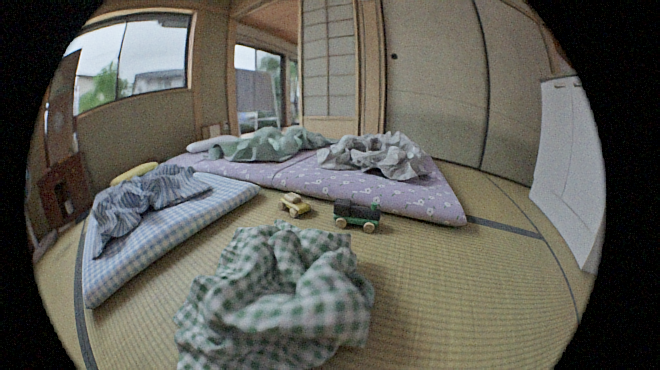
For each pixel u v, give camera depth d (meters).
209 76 1.493
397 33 0.880
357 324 0.167
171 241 0.339
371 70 1.093
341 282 0.204
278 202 0.539
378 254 0.364
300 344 0.172
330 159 0.704
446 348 0.155
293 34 2.840
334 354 0.184
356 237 0.421
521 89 0.505
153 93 0.993
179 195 0.481
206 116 1.664
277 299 0.196
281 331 0.146
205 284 0.244
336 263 0.248
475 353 0.123
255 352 0.174
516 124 0.676
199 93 1.465
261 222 0.482
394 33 0.890
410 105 1.134
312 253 0.295
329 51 1.184
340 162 0.695
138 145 1.041
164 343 0.150
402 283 0.288
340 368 0.164
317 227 0.461
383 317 0.231
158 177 0.462
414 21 0.752
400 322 0.218
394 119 1.244
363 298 0.200
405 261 0.338
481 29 0.455
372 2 0.758
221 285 0.186
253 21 2.022
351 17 0.940
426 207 0.434
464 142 1.033
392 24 0.851
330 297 0.177
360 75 1.194
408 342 0.184
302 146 0.999
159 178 0.463
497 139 0.837
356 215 0.441
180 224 0.370
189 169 0.646
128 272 0.224
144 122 1.028
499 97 0.683
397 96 1.149
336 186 0.546
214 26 1.187
